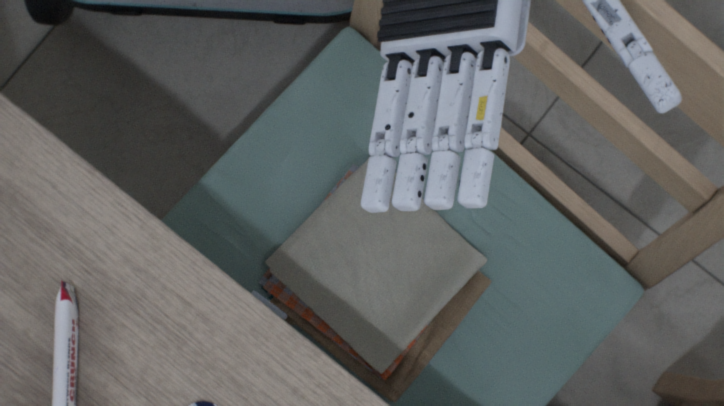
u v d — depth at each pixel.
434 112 0.720
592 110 1.159
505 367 1.314
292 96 1.357
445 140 0.702
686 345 1.776
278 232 1.332
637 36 0.673
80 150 1.811
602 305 1.326
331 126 1.352
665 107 0.661
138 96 1.824
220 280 1.041
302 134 1.350
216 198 1.339
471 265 1.296
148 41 1.836
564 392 1.765
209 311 1.037
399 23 0.732
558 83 1.167
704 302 1.786
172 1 1.579
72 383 1.000
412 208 0.704
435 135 0.705
